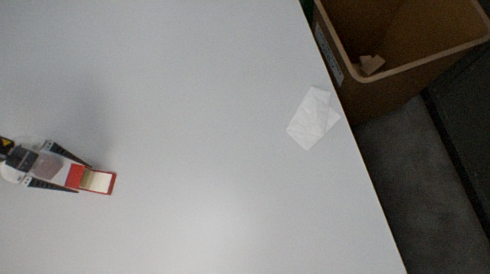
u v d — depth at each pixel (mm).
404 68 1049
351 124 1683
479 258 1565
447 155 1692
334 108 886
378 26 1529
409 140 1715
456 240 1587
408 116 1748
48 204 835
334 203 824
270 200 828
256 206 825
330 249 797
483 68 1287
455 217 1614
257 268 789
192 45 941
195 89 907
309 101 873
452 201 1633
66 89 914
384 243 798
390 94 1359
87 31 959
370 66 1605
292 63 921
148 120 887
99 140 875
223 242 805
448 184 1655
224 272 788
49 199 838
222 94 902
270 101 894
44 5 984
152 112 892
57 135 881
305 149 857
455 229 1600
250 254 797
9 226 823
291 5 969
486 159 1426
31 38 956
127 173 852
